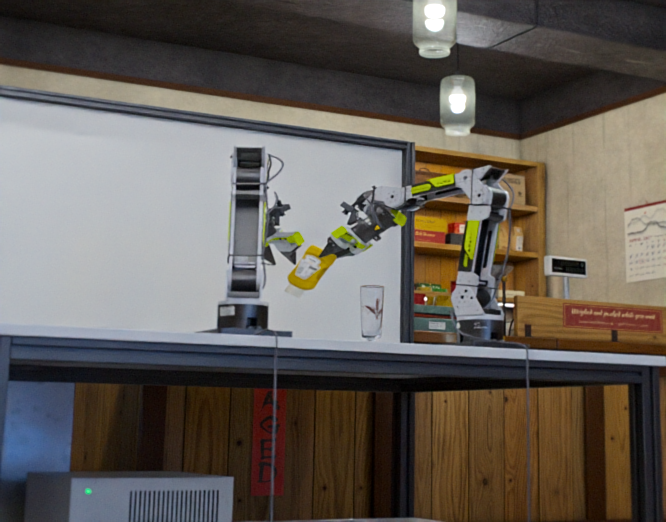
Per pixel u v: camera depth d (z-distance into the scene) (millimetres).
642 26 5177
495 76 6318
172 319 3241
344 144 3580
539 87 6508
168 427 3358
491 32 4990
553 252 6354
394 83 6405
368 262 3548
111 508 2513
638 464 2596
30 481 2758
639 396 2605
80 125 3218
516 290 6493
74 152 3197
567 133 6369
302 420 3547
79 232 3166
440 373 2374
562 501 3918
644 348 4134
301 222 3469
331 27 5585
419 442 3715
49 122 3180
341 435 3597
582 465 3981
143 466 3286
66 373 3039
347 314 3486
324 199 3517
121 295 3188
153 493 2559
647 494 2556
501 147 6660
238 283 2291
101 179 3218
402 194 2708
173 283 3260
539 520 3869
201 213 3333
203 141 3373
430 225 6116
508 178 6377
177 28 5630
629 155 5924
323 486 3542
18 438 3011
